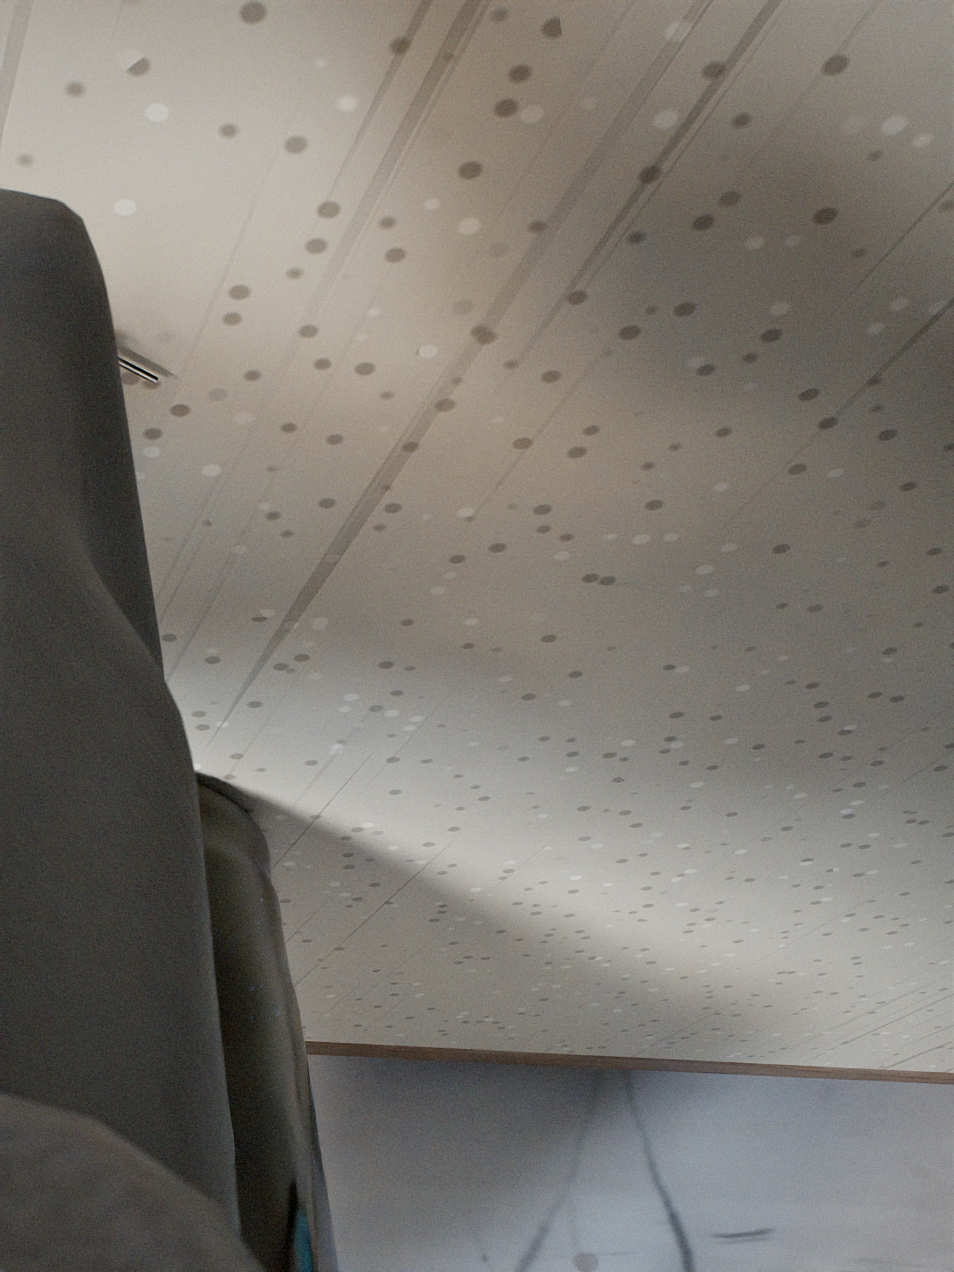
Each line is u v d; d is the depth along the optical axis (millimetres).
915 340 132
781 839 230
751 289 127
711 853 234
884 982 292
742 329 131
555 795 214
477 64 106
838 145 113
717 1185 357
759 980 289
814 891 249
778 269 125
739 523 157
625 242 122
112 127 110
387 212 118
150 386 136
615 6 102
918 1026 319
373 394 137
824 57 106
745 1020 312
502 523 156
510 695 188
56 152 112
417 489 150
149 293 125
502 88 108
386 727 194
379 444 144
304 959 271
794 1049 332
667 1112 360
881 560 163
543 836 226
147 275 124
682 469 148
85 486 54
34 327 51
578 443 144
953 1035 326
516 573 164
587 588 167
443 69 107
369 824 221
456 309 128
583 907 253
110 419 56
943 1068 350
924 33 104
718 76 107
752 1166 361
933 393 139
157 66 106
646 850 232
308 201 117
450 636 175
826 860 237
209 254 122
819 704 192
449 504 153
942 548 161
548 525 156
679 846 231
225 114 110
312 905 248
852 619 174
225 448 144
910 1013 311
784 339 132
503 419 141
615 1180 351
